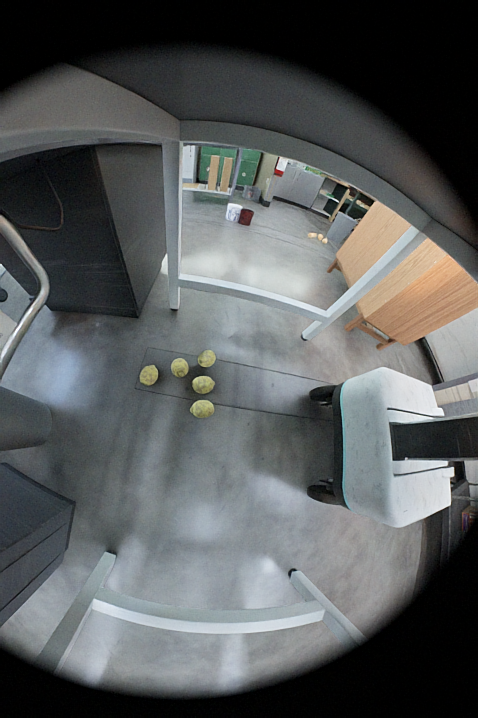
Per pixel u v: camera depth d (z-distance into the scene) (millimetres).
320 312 596
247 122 130
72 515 449
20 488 382
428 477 173
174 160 245
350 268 811
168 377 700
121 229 394
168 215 394
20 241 157
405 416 257
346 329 831
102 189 262
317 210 2202
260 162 1917
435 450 140
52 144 95
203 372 710
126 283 578
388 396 281
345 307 501
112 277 555
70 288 634
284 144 159
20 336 211
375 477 231
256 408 647
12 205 260
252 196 2023
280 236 1381
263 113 83
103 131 70
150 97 69
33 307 225
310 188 1868
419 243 171
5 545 165
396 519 153
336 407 438
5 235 135
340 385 467
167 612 207
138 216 457
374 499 211
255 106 71
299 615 160
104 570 309
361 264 698
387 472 209
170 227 432
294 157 176
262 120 107
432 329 407
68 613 141
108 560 357
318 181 1682
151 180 435
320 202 2253
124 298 664
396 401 274
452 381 396
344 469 332
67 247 429
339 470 350
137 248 537
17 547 186
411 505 156
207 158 1969
